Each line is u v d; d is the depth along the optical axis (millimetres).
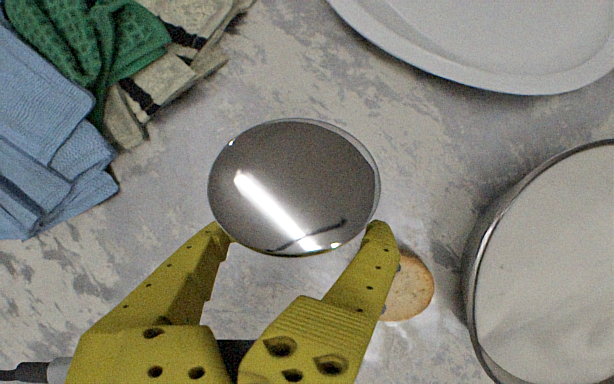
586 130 149
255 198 72
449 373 280
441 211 195
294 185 70
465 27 104
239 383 56
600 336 199
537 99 139
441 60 110
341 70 134
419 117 154
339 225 77
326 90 142
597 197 109
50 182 137
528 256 137
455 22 102
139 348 56
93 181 157
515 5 89
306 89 141
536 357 219
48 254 195
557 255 131
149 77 115
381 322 249
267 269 219
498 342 206
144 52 95
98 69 91
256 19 106
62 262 201
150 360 55
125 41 88
